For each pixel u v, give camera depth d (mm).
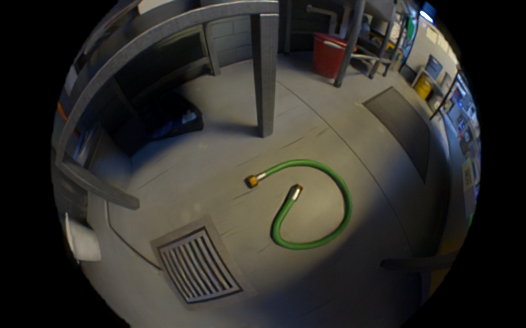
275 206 357
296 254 292
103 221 257
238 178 396
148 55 387
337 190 373
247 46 707
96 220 240
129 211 317
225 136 469
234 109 536
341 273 250
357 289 207
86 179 109
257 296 231
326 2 492
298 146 447
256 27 166
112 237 237
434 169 380
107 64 52
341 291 216
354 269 249
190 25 104
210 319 166
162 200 354
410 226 274
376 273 221
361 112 547
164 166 413
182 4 86
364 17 641
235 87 618
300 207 354
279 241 296
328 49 518
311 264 275
